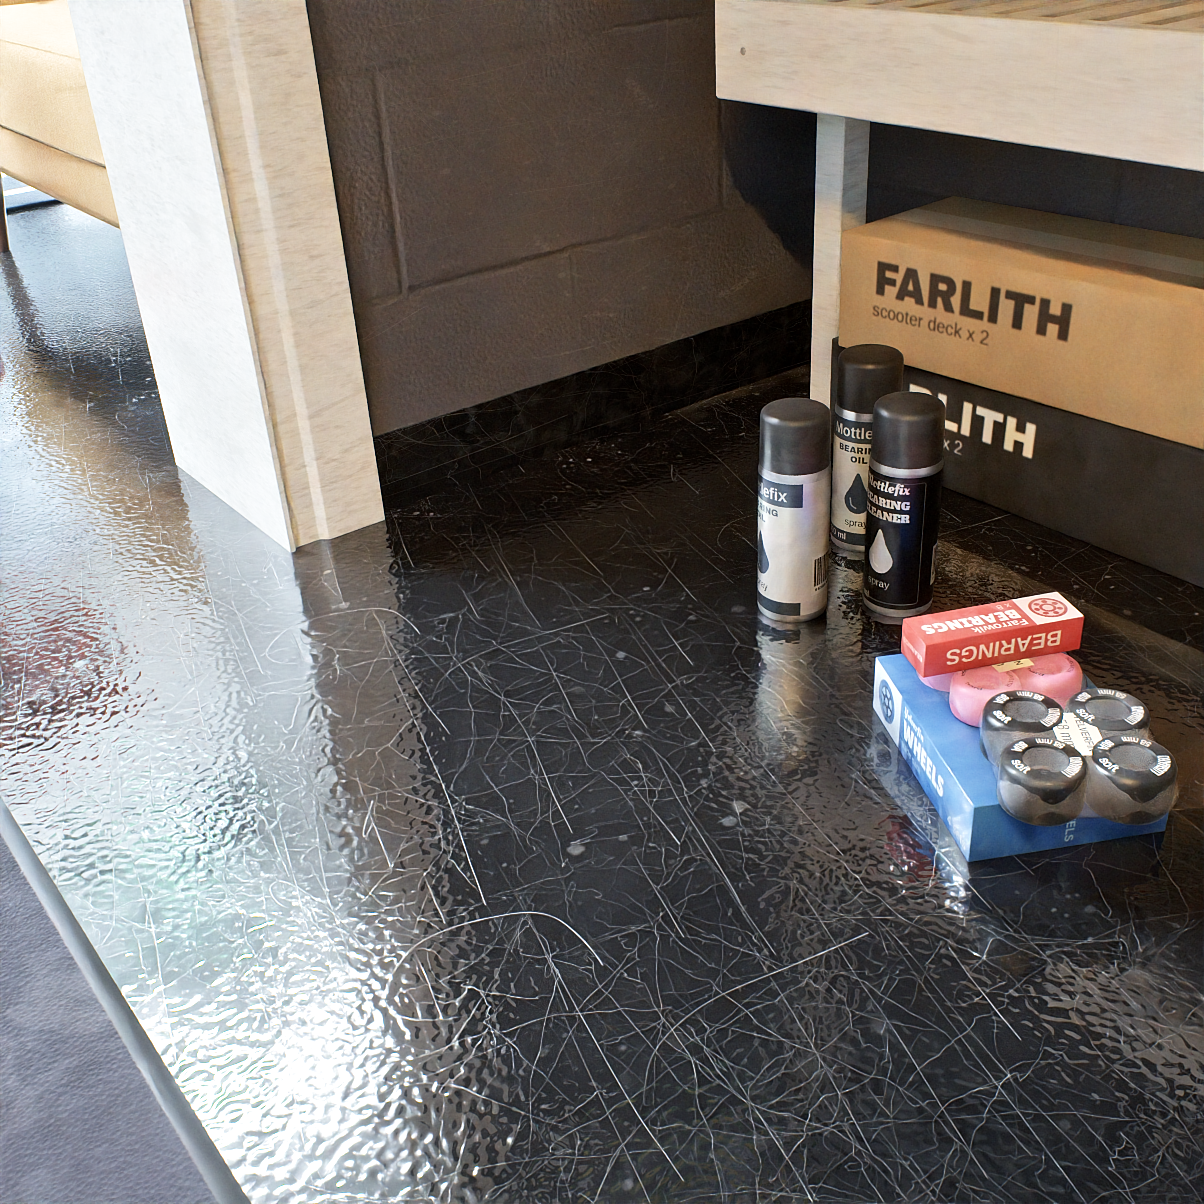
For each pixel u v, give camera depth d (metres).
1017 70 1.115
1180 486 1.232
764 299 1.738
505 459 1.572
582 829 1.000
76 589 1.377
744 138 1.616
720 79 1.397
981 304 1.334
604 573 1.344
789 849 0.968
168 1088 0.802
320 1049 0.831
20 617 1.332
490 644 1.237
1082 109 1.081
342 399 1.389
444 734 1.117
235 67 1.203
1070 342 1.271
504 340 1.512
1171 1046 0.797
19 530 1.507
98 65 1.373
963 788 0.938
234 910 0.945
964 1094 0.775
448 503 1.506
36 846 1.019
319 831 1.015
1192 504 1.229
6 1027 0.851
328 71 1.271
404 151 1.350
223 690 1.195
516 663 1.206
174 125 1.263
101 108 1.411
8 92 2.016
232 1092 0.806
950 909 0.906
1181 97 1.012
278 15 1.203
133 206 1.438
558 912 0.925
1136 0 1.213
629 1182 0.737
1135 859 0.939
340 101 1.290
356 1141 0.770
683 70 1.523
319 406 1.376
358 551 1.416
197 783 1.077
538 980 0.871
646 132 1.524
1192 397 1.198
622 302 1.595
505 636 1.248
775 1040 0.817
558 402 1.589
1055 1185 0.721
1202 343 1.172
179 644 1.269
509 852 0.982
